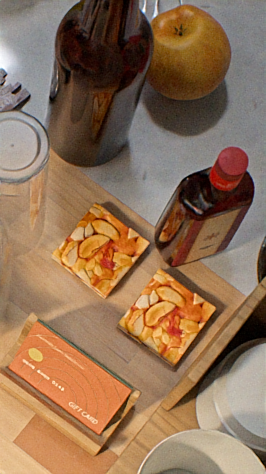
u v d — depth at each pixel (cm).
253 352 77.4
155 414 84.4
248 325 82.5
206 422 81.9
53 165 89.9
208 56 85.1
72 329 87.0
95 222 87.8
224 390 77.1
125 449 83.9
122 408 83.1
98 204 88.1
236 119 90.7
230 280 87.8
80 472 84.7
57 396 84.0
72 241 87.6
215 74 86.2
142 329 86.1
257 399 76.7
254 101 91.0
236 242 88.5
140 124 90.5
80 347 81.6
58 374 82.9
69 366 82.1
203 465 80.3
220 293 87.7
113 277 86.8
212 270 88.0
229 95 91.1
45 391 84.4
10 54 91.7
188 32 85.5
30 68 91.5
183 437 73.8
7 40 92.0
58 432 85.3
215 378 78.3
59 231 88.7
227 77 91.5
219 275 87.9
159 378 86.3
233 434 77.5
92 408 83.0
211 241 82.8
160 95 91.1
